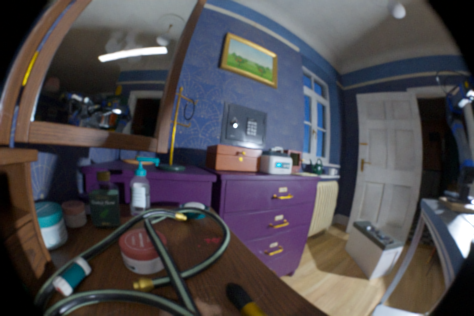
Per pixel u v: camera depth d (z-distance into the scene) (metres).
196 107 0.936
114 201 0.219
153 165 0.611
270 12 1.148
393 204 1.122
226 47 0.965
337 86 1.876
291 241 0.821
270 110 1.224
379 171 1.332
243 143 1.113
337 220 1.988
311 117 1.758
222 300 0.125
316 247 1.331
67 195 0.222
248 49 1.078
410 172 0.967
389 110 1.188
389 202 1.170
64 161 0.214
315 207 1.351
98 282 0.084
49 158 0.148
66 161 0.224
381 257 0.619
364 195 1.481
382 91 1.345
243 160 0.748
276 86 1.203
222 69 0.994
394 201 1.117
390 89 1.213
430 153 1.776
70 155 0.243
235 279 0.167
